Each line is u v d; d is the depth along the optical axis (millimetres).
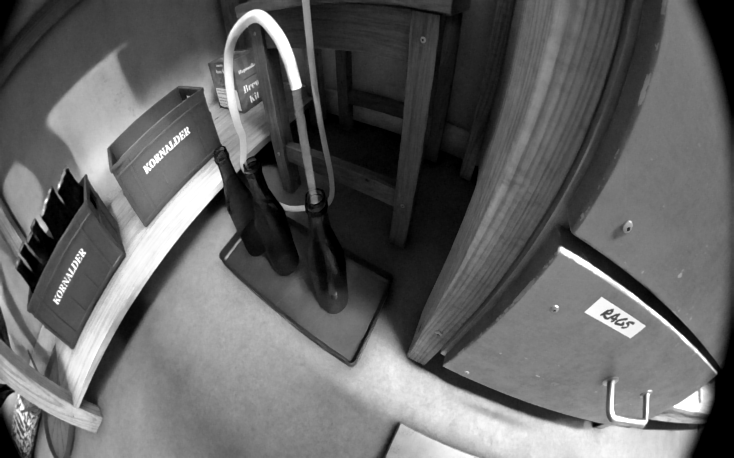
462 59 517
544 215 106
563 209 91
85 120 324
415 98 289
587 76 54
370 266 460
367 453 280
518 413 281
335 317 415
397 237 488
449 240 512
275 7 277
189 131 463
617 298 70
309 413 318
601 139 59
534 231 116
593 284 80
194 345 369
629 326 68
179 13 511
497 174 123
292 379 351
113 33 310
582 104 62
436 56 240
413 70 266
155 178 410
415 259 487
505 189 114
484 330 165
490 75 427
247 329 400
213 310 418
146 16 398
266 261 486
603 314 82
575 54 53
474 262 160
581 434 206
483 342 175
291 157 528
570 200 86
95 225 271
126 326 362
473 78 532
